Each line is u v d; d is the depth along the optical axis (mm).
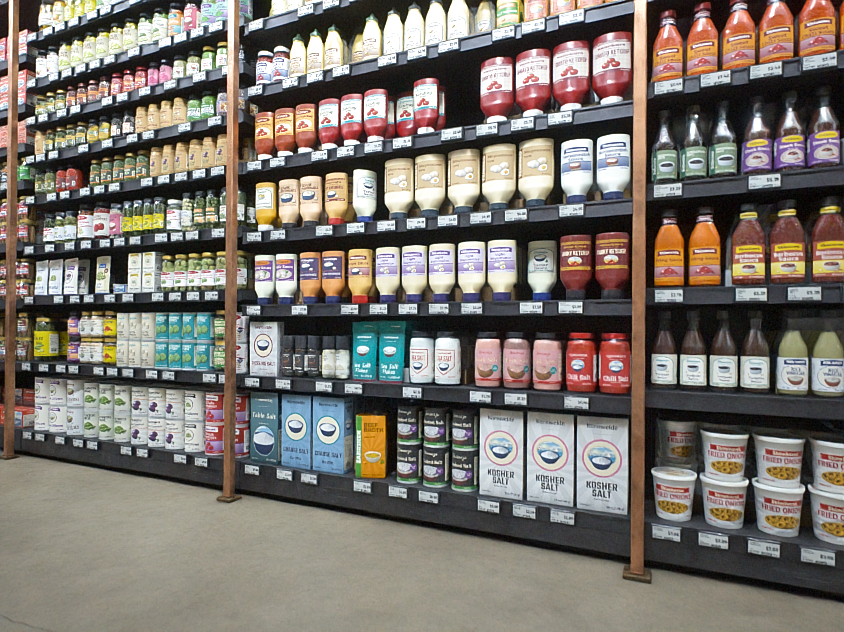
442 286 1567
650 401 1313
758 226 1241
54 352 2423
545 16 1455
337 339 1720
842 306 1470
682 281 1312
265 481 1815
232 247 1810
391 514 1610
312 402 1771
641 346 1263
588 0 1397
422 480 1647
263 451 1847
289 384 1764
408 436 1615
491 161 1506
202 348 1973
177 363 2037
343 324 2184
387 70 1656
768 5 1258
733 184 1242
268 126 1853
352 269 1698
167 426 2043
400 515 1597
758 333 1248
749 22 1249
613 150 1369
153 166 2085
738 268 1254
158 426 2079
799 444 1212
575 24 1391
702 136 1295
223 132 1990
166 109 2063
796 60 1192
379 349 1677
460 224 1527
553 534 1407
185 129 1975
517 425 1471
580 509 1393
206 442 1960
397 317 2080
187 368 2003
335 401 1722
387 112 1677
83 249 2218
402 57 1609
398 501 1601
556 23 1416
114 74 2193
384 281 1648
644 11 1266
